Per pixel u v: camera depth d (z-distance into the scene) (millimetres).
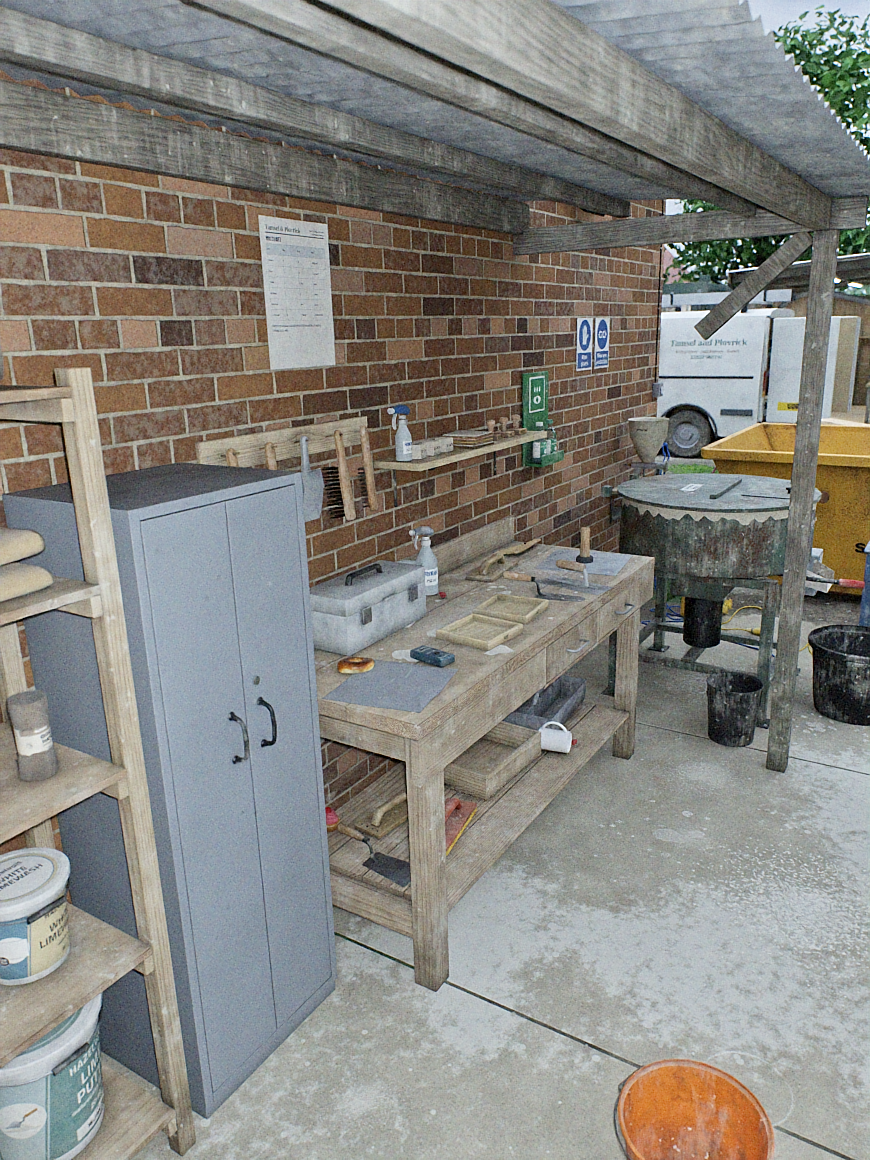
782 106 1684
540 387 3977
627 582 3300
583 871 2942
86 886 2068
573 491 4507
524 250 3595
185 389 2234
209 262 2249
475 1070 2163
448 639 2651
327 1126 2021
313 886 2279
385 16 852
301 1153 1957
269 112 1705
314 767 2217
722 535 3796
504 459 3800
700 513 3800
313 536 2750
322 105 1889
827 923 2655
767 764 3574
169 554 1722
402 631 2756
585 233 3439
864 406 18395
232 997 2057
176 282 2167
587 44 1190
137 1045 2131
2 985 1697
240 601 1910
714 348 11392
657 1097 1868
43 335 1881
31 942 1673
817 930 2618
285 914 2191
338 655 2566
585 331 4361
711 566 3847
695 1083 1862
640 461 5350
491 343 3570
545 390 4033
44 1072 1703
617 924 2677
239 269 2340
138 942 1807
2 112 1696
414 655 2510
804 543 3274
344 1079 2148
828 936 2592
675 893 2815
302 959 2278
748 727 3750
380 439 2992
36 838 1953
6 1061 1532
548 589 3156
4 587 1472
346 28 1141
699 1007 2343
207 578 1817
